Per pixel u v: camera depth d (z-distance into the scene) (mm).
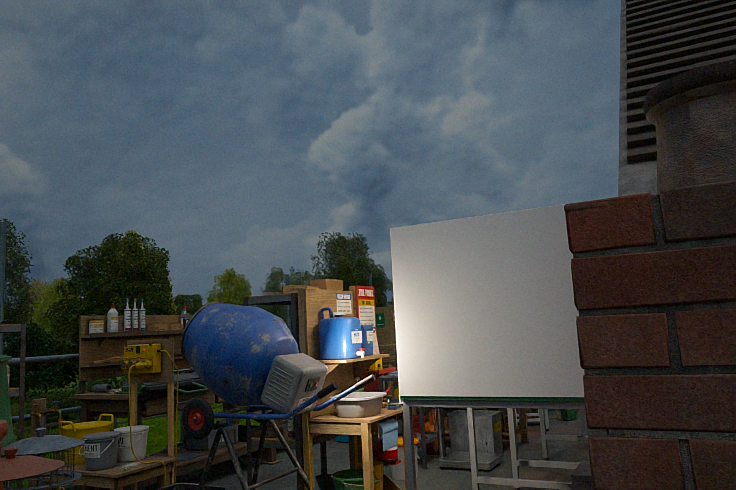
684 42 2581
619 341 755
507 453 5789
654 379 733
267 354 3264
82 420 4789
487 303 3114
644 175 1948
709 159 1114
